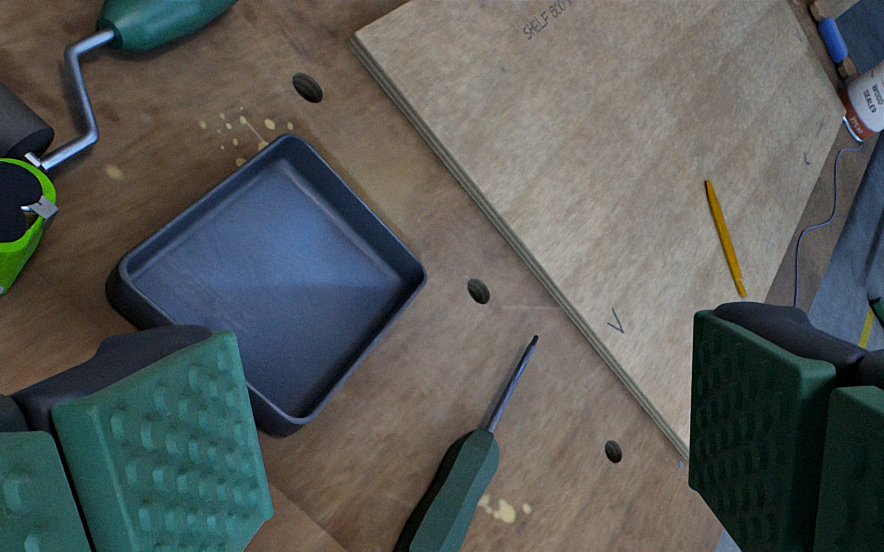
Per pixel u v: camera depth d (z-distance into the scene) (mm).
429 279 515
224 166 428
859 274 3246
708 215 779
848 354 69
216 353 85
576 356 603
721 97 861
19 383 336
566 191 622
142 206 391
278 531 402
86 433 61
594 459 591
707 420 96
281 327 426
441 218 535
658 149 739
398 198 512
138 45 391
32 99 366
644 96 743
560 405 577
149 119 404
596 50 702
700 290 735
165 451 72
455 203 548
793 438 70
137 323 370
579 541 559
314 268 449
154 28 392
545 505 543
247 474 92
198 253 402
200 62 432
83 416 61
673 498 650
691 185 768
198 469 79
